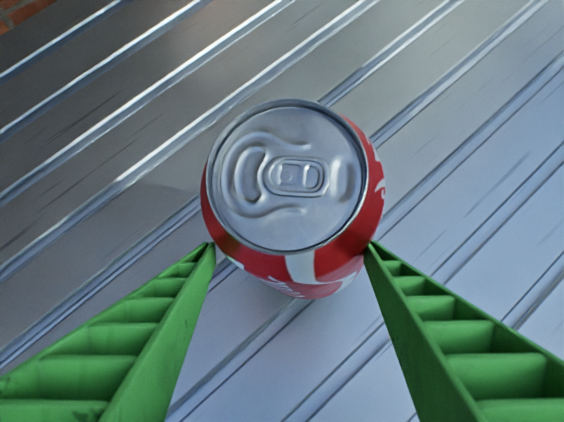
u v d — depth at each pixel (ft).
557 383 0.276
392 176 1.097
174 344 0.361
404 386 0.918
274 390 0.923
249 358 0.951
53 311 1.003
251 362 0.945
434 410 0.289
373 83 1.202
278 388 0.924
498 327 0.328
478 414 0.228
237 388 0.927
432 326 0.332
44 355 0.295
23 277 1.030
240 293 1.001
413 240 1.035
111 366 0.289
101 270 1.032
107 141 1.160
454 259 1.056
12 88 1.235
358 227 0.487
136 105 1.224
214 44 1.272
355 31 1.272
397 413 0.899
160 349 0.322
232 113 1.180
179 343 0.377
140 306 0.386
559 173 1.087
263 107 0.508
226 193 0.496
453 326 0.332
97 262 1.038
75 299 1.032
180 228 1.063
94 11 1.333
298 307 1.025
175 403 0.921
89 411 0.240
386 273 0.441
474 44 1.243
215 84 1.217
